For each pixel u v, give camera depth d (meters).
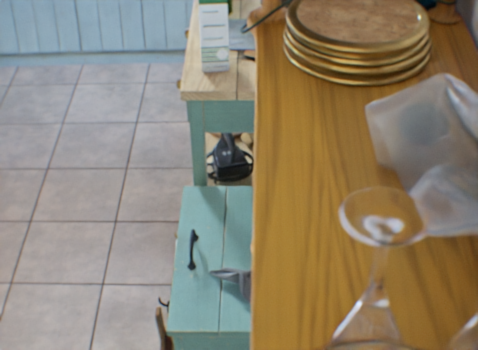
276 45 0.663
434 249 0.477
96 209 2.876
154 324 2.464
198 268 1.905
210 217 2.043
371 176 0.530
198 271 1.898
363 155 0.548
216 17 1.940
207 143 2.385
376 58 0.602
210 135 2.416
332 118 0.581
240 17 2.302
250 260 1.925
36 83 3.535
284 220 0.498
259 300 0.447
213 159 2.244
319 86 0.614
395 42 0.600
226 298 1.832
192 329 1.761
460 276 0.460
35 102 3.416
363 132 0.568
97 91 3.474
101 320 2.475
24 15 3.420
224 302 1.822
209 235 1.992
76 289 2.576
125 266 2.657
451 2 0.685
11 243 2.741
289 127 0.573
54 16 3.425
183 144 3.169
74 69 3.620
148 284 2.596
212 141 2.392
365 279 0.459
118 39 3.500
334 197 0.514
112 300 2.540
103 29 3.468
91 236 2.768
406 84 0.617
